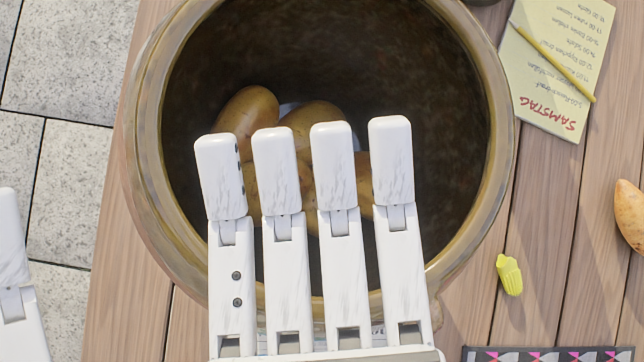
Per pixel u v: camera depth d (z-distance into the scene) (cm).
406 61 44.4
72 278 121.2
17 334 12.2
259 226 45.8
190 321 53.0
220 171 15.6
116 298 52.0
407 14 39.3
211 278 15.8
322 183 15.7
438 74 42.3
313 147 15.5
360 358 13.1
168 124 41.4
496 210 26.3
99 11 123.3
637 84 60.4
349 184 15.7
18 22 121.9
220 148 15.4
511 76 57.2
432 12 28.2
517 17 57.5
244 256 16.0
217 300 15.5
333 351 13.8
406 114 47.8
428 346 13.7
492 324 57.7
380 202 15.9
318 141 15.3
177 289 52.9
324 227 16.1
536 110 57.5
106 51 123.4
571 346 58.4
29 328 12.4
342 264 15.6
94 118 122.7
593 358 58.4
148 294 52.5
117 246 52.2
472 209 28.0
